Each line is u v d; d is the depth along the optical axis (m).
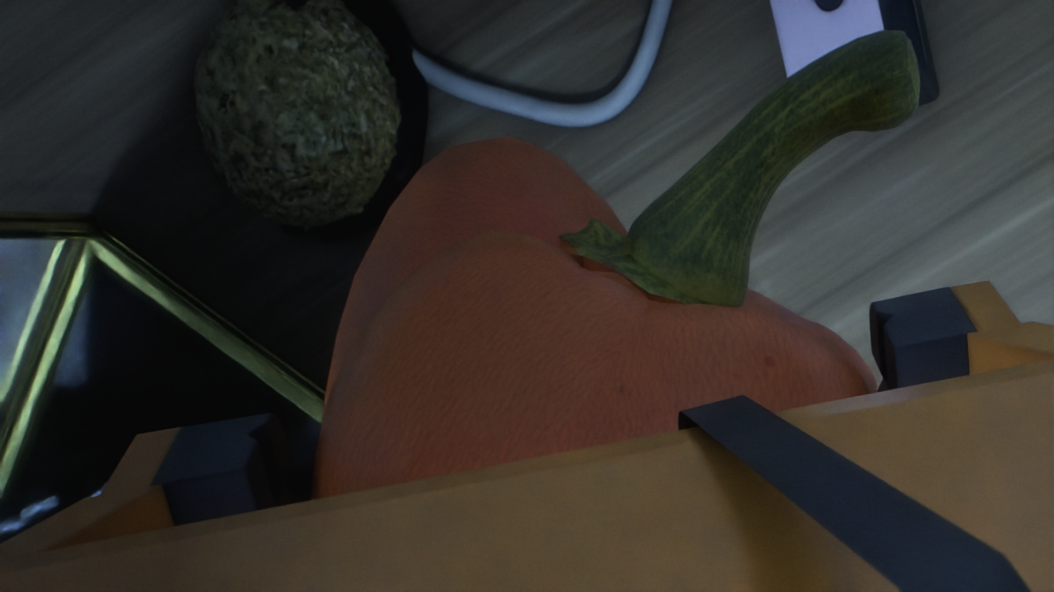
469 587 0.105
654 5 0.372
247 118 0.346
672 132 0.381
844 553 0.104
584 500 0.114
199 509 0.152
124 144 0.393
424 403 0.150
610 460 0.119
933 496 0.109
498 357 0.151
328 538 0.113
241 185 0.355
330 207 0.364
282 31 0.346
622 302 0.157
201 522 0.120
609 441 0.150
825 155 0.379
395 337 0.154
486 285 0.155
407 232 0.175
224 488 0.151
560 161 0.191
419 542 0.111
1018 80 0.372
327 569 0.109
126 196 0.395
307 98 0.347
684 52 0.377
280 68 0.344
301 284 0.395
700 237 0.172
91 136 0.393
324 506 0.118
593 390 0.152
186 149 0.392
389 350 0.154
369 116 0.359
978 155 0.376
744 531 0.108
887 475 0.112
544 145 0.384
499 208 0.174
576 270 0.158
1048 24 0.369
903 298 0.172
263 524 0.116
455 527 0.112
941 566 0.073
